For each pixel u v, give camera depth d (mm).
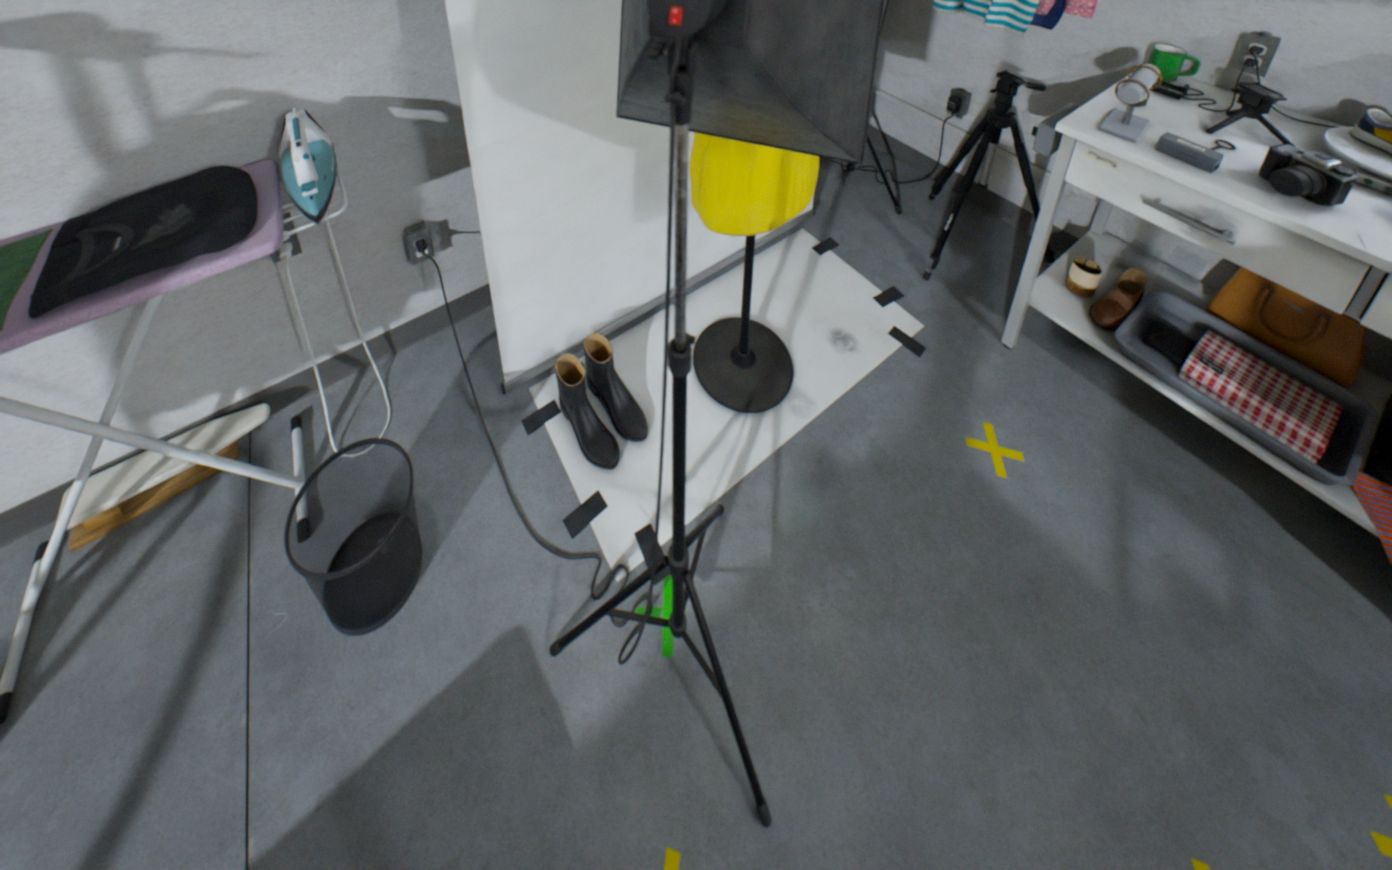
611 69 1585
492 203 1503
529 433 1646
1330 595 1291
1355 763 1074
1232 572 1331
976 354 1842
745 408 1680
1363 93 1485
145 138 1340
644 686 1185
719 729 1129
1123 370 1783
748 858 994
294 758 1108
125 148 1325
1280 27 1587
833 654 1222
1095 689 1167
